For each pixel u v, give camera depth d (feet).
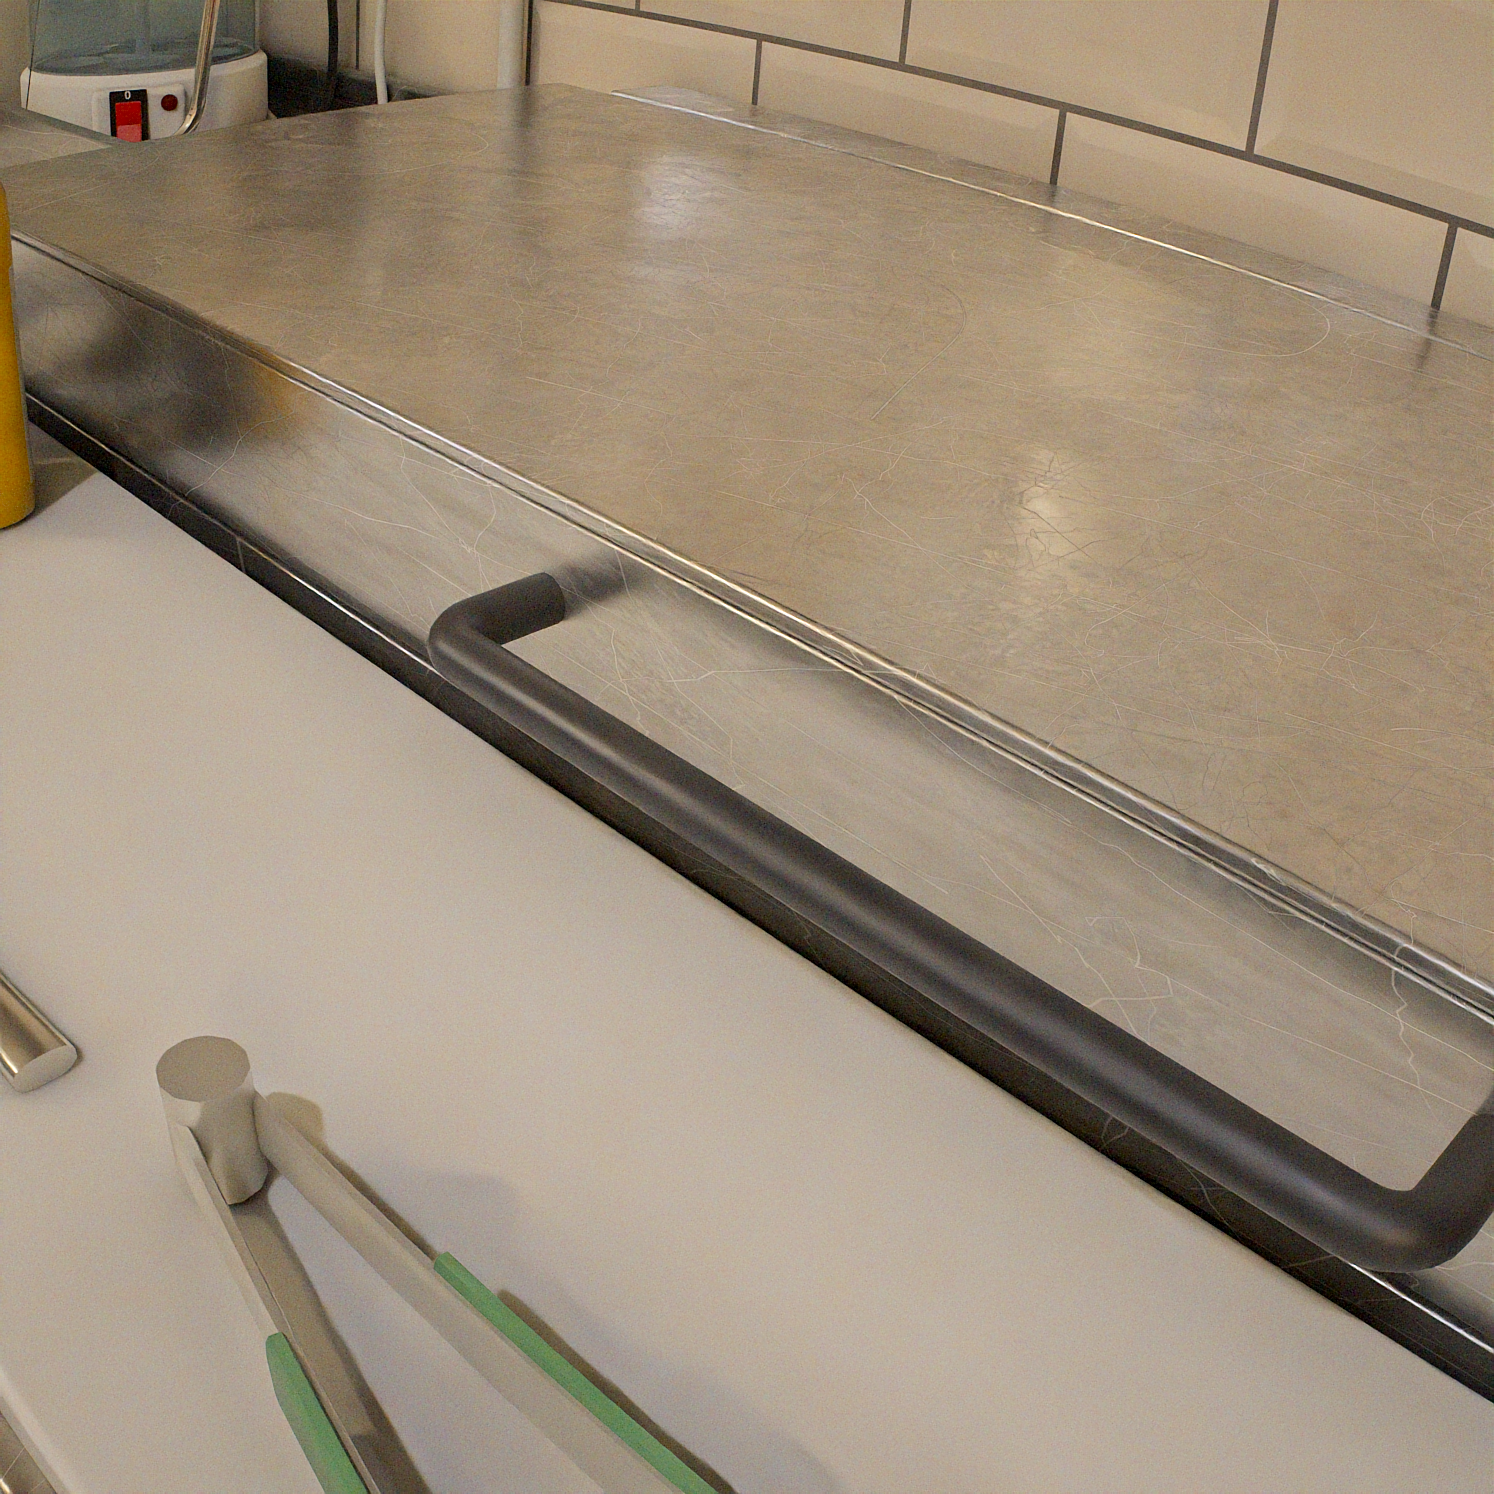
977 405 1.569
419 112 2.638
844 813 1.202
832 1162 1.059
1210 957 1.005
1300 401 1.687
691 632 1.255
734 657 1.229
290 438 1.596
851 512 1.327
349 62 3.690
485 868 1.296
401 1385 0.879
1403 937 0.901
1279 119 2.180
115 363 1.848
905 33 2.586
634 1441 0.770
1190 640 1.187
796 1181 1.042
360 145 2.396
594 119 2.647
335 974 1.173
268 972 1.167
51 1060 1.042
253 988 1.151
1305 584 1.290
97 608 1.605
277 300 1.709
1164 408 1.617
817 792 1.215
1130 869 1.028
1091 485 1.422
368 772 1.396
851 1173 1.052
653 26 2.971
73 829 1.289
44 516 1.779
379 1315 0.920
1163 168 2.344
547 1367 0.806
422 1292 0.870
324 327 1.637
